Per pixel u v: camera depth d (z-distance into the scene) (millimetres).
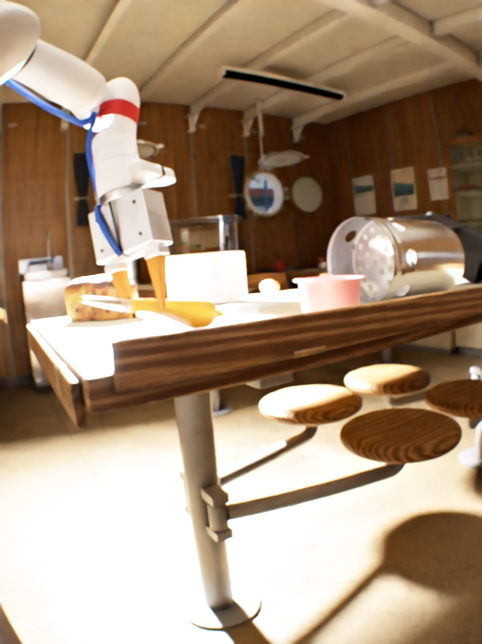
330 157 4922
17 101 3100
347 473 1702
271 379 635
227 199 4285
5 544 1188
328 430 2194
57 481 1712
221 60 3012
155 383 455
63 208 3466
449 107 3448
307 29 2462
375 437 961
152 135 3823
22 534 1267
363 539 1229
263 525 1377
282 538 1289
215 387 508
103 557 1187
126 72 3017
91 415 2626
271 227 4574
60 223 3465
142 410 2706
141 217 595
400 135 4013
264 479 1721
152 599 996
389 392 1343
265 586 1050
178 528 1376
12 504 1473
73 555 1182
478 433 1600
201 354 481
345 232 920
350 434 998
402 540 1186
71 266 3547
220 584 933
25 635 773
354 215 4751
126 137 618
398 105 3946
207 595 943
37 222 3357
